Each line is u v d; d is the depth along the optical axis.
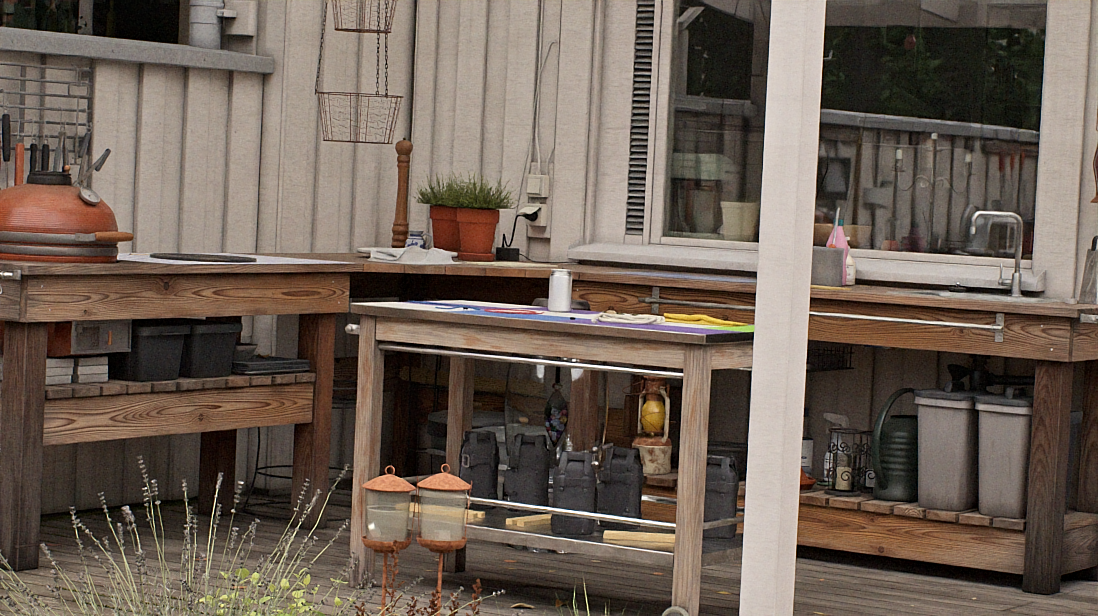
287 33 9.511
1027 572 8.217
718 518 7.415
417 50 10.145
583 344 7.234
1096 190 8.576
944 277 8.874
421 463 10.199
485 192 9.719
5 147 8.405
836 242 8.909
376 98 9.966
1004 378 8.608
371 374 7.629
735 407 9.407
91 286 7.809
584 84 9.731
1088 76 8.679
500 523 7.520
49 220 7.817
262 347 9.602
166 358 8.215
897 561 8.764
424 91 10.130
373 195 9.993
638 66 9.687
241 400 8.492
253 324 9.626
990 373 8.603
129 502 9.129
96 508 9.055
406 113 10.169
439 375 9.940
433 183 10.142
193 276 8.190
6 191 7.917
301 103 9.591
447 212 9.817
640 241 9.684
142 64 9.037
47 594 7.316
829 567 8.550
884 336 8.439
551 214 9.824
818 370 8.828
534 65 9.851
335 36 9.731
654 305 8.904
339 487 10.014
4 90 8.414
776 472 6.161
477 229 9.558
